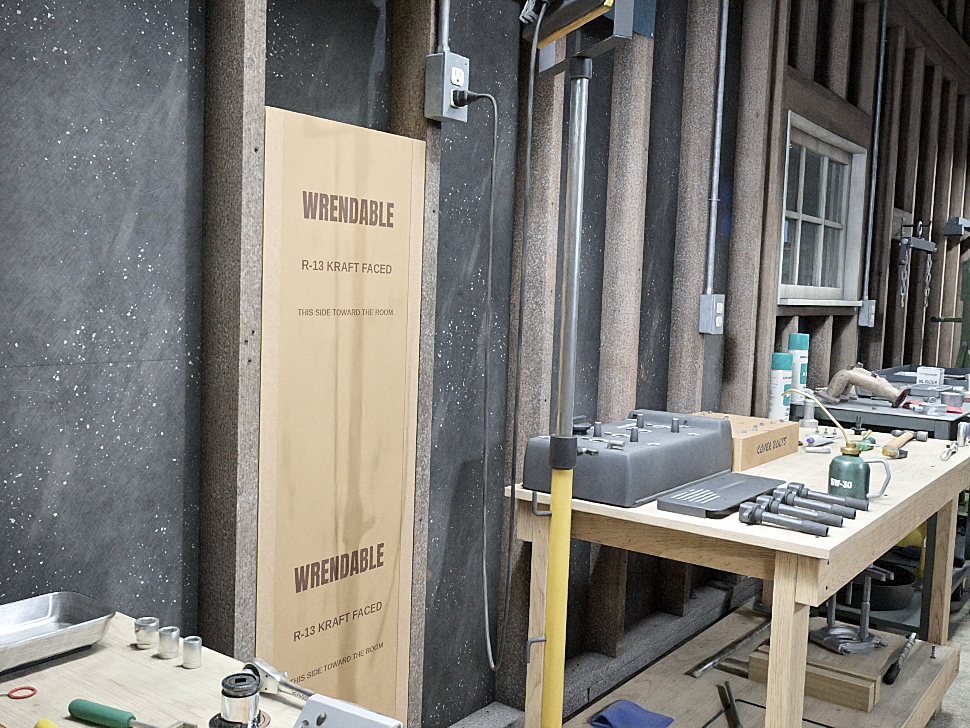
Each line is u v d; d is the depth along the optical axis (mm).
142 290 1347
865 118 3839
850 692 2294
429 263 1711
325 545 1557
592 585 2461
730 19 2913
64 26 1224
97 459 1310
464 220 1927
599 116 2324
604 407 2416
